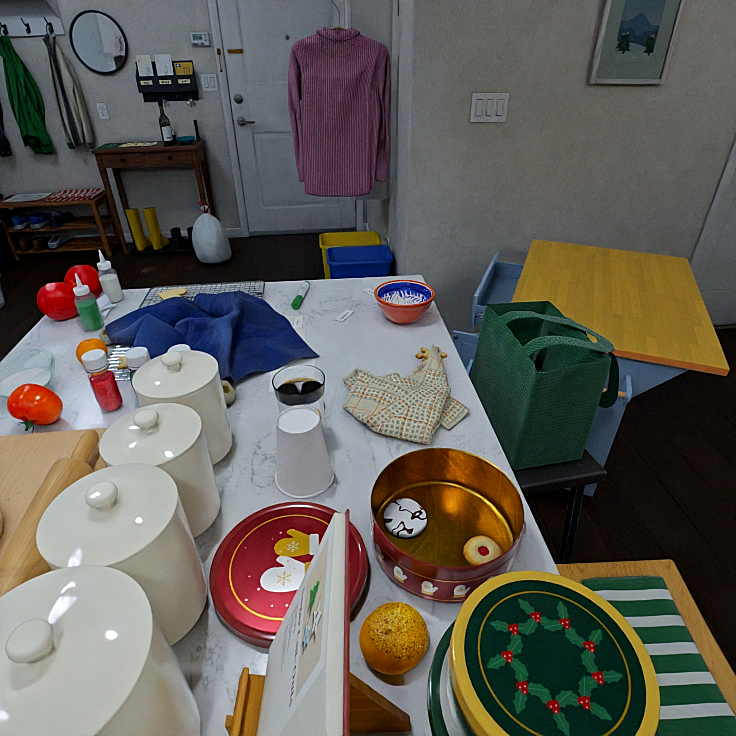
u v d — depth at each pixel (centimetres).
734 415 224.4
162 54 352.0
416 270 248.2
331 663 28.7
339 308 119.1
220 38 349.7
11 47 331.6
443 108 206.8
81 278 119.0
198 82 364.8
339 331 109.8
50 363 100.0
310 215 430.1
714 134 222.9
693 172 232.3
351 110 236.2
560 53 198.8
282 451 67.3
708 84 210.3
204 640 53.3
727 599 150.2
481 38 193.4
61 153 382.4
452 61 197.1
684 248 255.1
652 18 193.2
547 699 35.4
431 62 196.7
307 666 32.6
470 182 225.6
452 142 215.0
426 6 185.7
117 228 390.5
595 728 33.7
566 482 108.1
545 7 189.2
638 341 147.4
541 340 100.8
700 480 191.6
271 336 107.1
